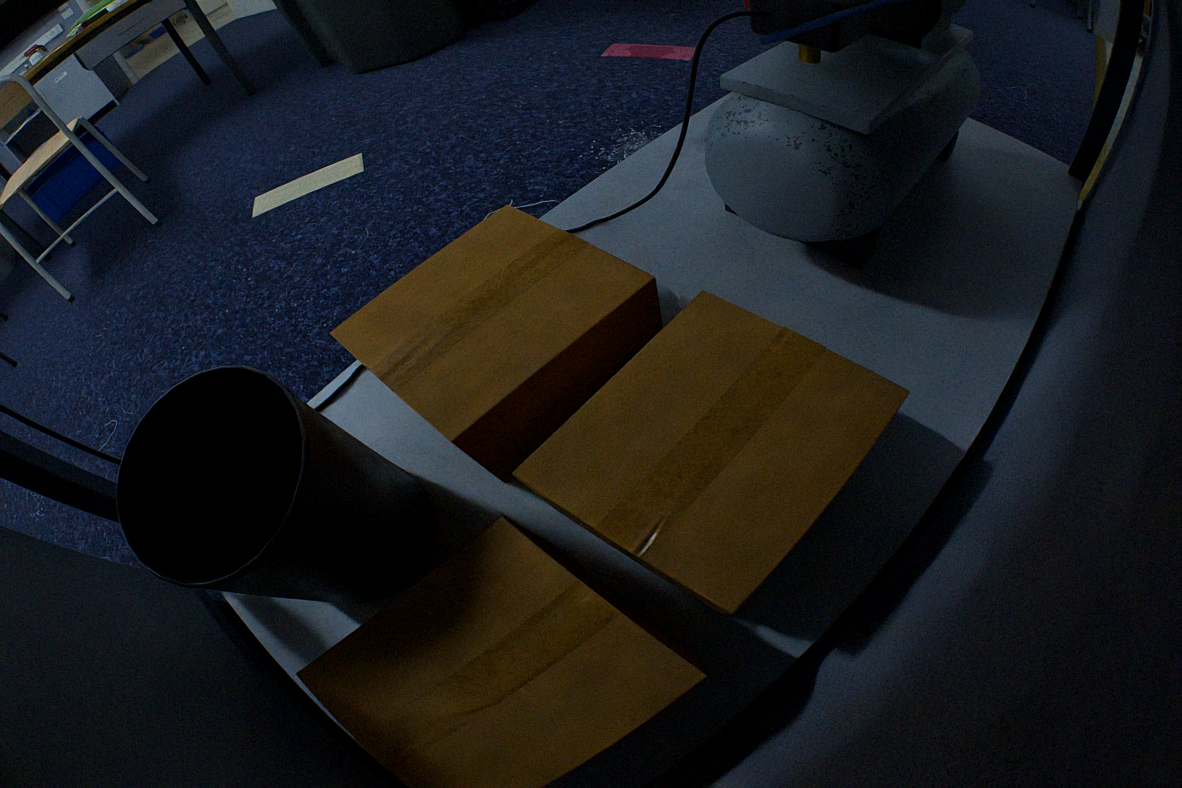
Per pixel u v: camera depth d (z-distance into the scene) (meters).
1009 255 0.634
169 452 0.445
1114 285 0.370
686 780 0.401
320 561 0.391
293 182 1.261
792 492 0.394
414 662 0.368
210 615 0.590
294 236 1.137
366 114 1.392
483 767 0.314
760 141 0.505
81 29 0.999
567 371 0.521
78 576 0.417
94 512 0.468
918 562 0.464
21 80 0.677
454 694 0.350
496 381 0.486
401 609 0.392
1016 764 0.095
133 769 0.220
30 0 0.139
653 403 0.451
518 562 0.401
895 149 0.485
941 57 0.490
